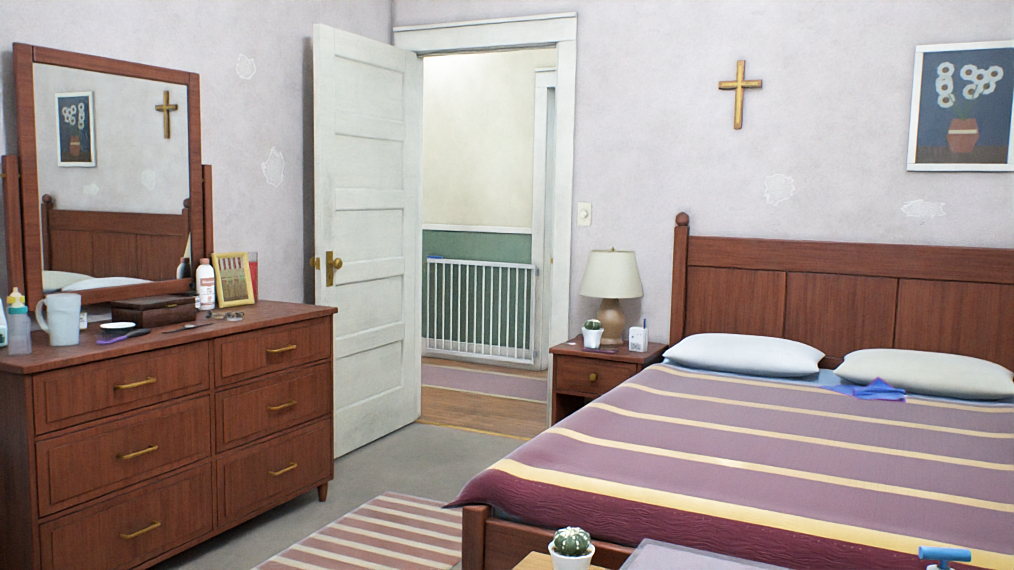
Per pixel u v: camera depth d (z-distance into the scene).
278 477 3.159
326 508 3.390
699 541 1.901
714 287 3.757
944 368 3.020
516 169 5.995
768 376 3.345
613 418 2.646
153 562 2.659
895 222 3.449
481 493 2.132
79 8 2.830
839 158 3.523
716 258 3.732
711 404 2.860
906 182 3.416
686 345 3.439
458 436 4.412
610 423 2.593
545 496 2.080
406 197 4.412
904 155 3.410
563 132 4.061
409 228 4.461
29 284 2.654
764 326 3.673
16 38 2.642
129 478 2.553
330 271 3.841
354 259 4.035
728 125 3.718
